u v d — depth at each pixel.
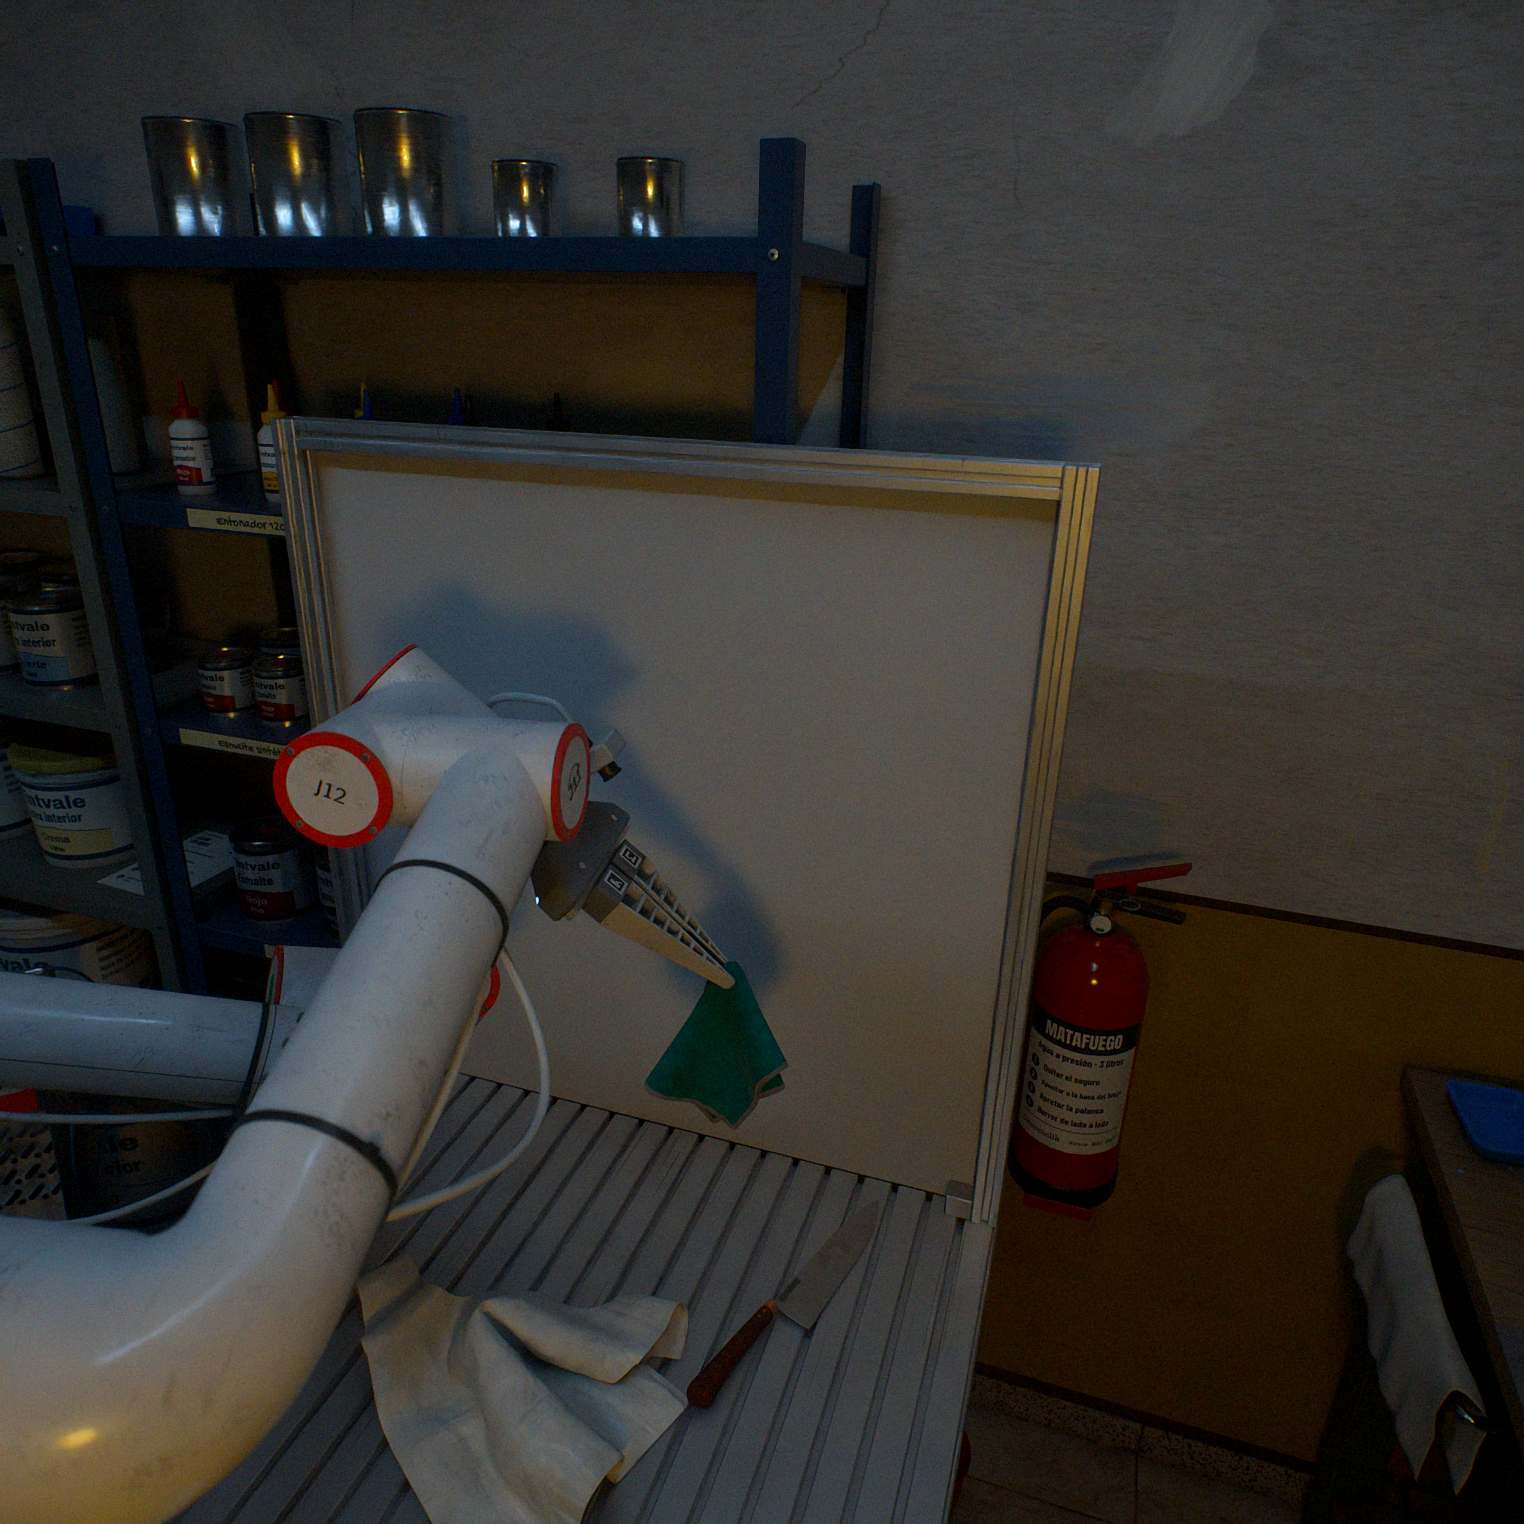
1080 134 1.207
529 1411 0.932
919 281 1.311
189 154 1.272
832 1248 1.176
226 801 1.989
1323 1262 1.588
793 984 1.225
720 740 1.148
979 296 1.296
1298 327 1.203
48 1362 0.380
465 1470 0.936
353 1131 0.481
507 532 1.143
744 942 1.226
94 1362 0.383
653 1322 1.061
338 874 1.350
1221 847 1.428
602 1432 0.977
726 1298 1.119
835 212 1.315
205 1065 0.787
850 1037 1.225
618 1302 1.086
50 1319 0.389
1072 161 1.218
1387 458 1.218
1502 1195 1.214
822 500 1.025
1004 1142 1.172
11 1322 0.386
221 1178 0.457
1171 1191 1.629
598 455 1.056
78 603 1.581
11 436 1.474
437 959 0.562
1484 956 1.368
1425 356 1.174
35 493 1.418
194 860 1.792
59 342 1.334
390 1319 1.046
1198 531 1.306
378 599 1.224
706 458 1.023
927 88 1.239
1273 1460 1.737
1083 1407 1.822
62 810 1.713
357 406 1.619
